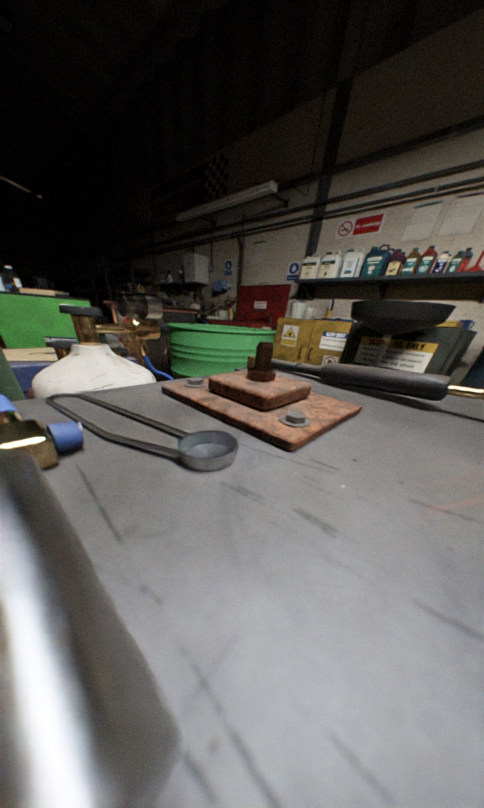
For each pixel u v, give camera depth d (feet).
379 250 6.275
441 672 0.201
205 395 0.748
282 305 9.194
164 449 0.454
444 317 3.769
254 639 0.213
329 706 0.179
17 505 0.243
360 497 0.400
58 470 0.409
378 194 6.476
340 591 0.257
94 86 11.070
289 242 8.505
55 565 0.193
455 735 0.170
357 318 4.259
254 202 8.841
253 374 0.717
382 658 0.207
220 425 0.624
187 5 7.420
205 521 0.331
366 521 0.352
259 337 3.822
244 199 7.591
